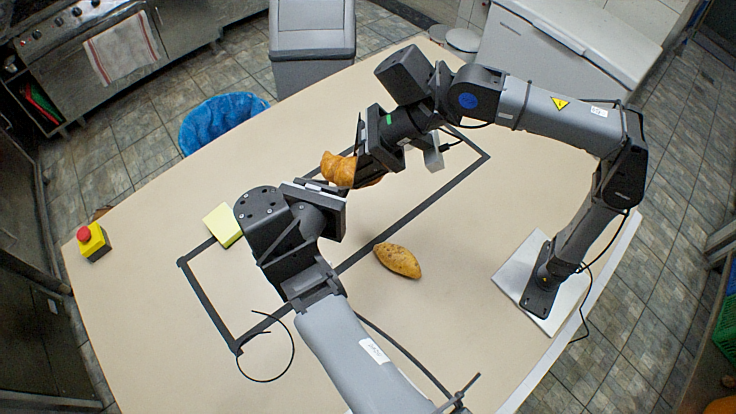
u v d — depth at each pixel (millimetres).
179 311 673
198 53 2340
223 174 862
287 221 373
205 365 619
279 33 1258
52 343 982
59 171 1737
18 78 1505
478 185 873
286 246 401
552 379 1272
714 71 2895
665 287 1488
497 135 969
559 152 951
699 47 3196
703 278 1512
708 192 1861
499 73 429
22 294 954
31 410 650
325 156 651
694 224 1710
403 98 471
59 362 955
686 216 1739
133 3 1566
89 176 1723
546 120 397
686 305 1429
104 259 719
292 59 1317
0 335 729
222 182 849
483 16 2062
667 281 1506
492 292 727
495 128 983
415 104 493
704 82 2696
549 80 1356
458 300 717
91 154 1812
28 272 1049
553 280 669
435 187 864
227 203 818
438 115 462
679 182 1887
